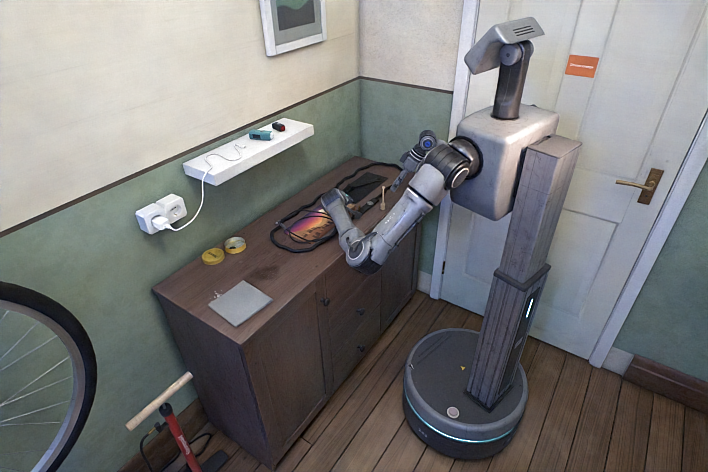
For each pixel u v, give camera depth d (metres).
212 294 1.395
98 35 1.064
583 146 1.659
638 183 1.605
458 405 1.679
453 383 1.762
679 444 1.782
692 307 1.715
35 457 1.284
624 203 1.670
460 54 1.733
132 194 1.281
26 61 0.957
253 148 1.474
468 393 1.709
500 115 1.152
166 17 1.194
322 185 1.986
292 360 1.543
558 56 1.554
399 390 2.032
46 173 1.066
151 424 1.653
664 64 1.386
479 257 2.217
